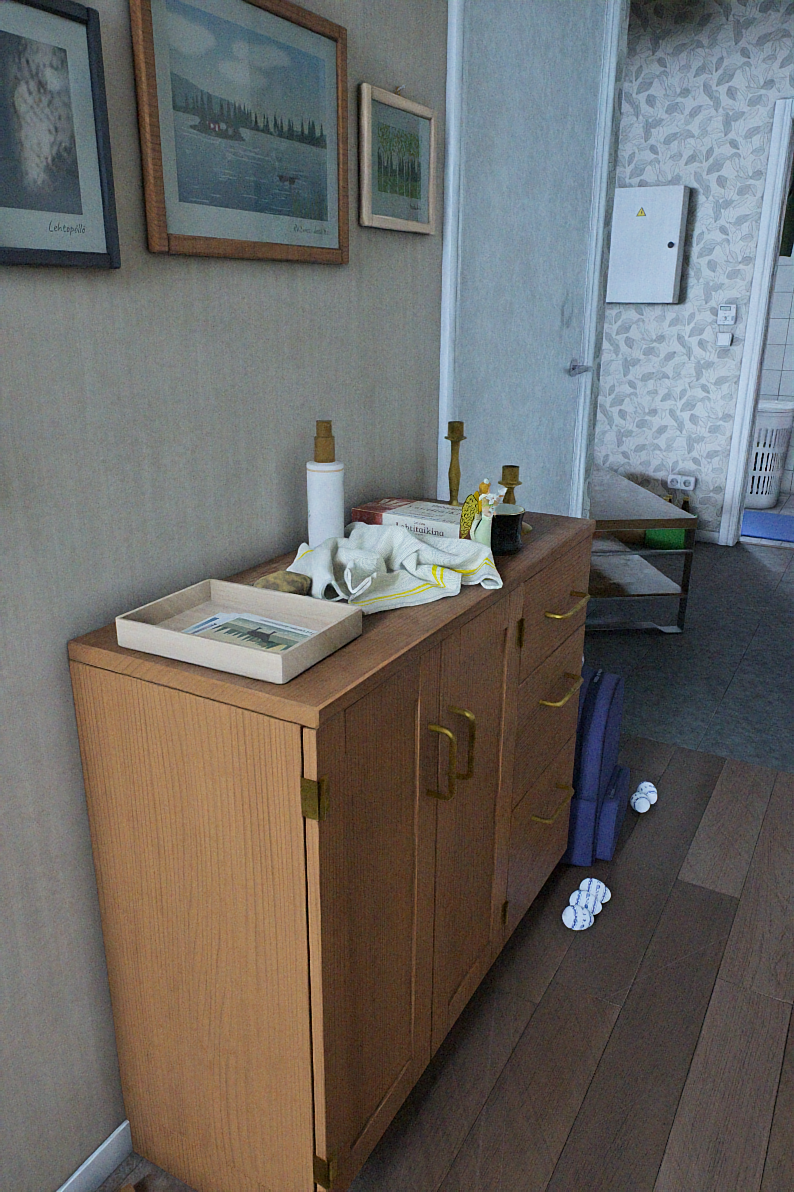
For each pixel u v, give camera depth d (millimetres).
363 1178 1239
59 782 1047
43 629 989
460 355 1799
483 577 1211
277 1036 1031
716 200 4048
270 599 1090
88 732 1047
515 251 1953
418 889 1165
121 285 1004
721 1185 1233
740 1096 1371
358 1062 1103
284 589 1101
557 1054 1445
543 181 2025
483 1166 1257
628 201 4114
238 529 1262
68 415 970
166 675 950
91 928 1135
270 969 1003
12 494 924
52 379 944
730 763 2355
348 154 1344
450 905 1280
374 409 1535
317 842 910
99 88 915
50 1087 1118
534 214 2011
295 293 1287
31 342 914
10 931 1019
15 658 962
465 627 1157
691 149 4040
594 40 2157
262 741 905
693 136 4021
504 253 1904
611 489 3581
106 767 1048
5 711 962
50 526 974
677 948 1683
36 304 912
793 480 5612
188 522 1168
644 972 1622
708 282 4161
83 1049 1160
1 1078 1044
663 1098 1367
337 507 1316
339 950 992
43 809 1032
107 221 955
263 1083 1071
